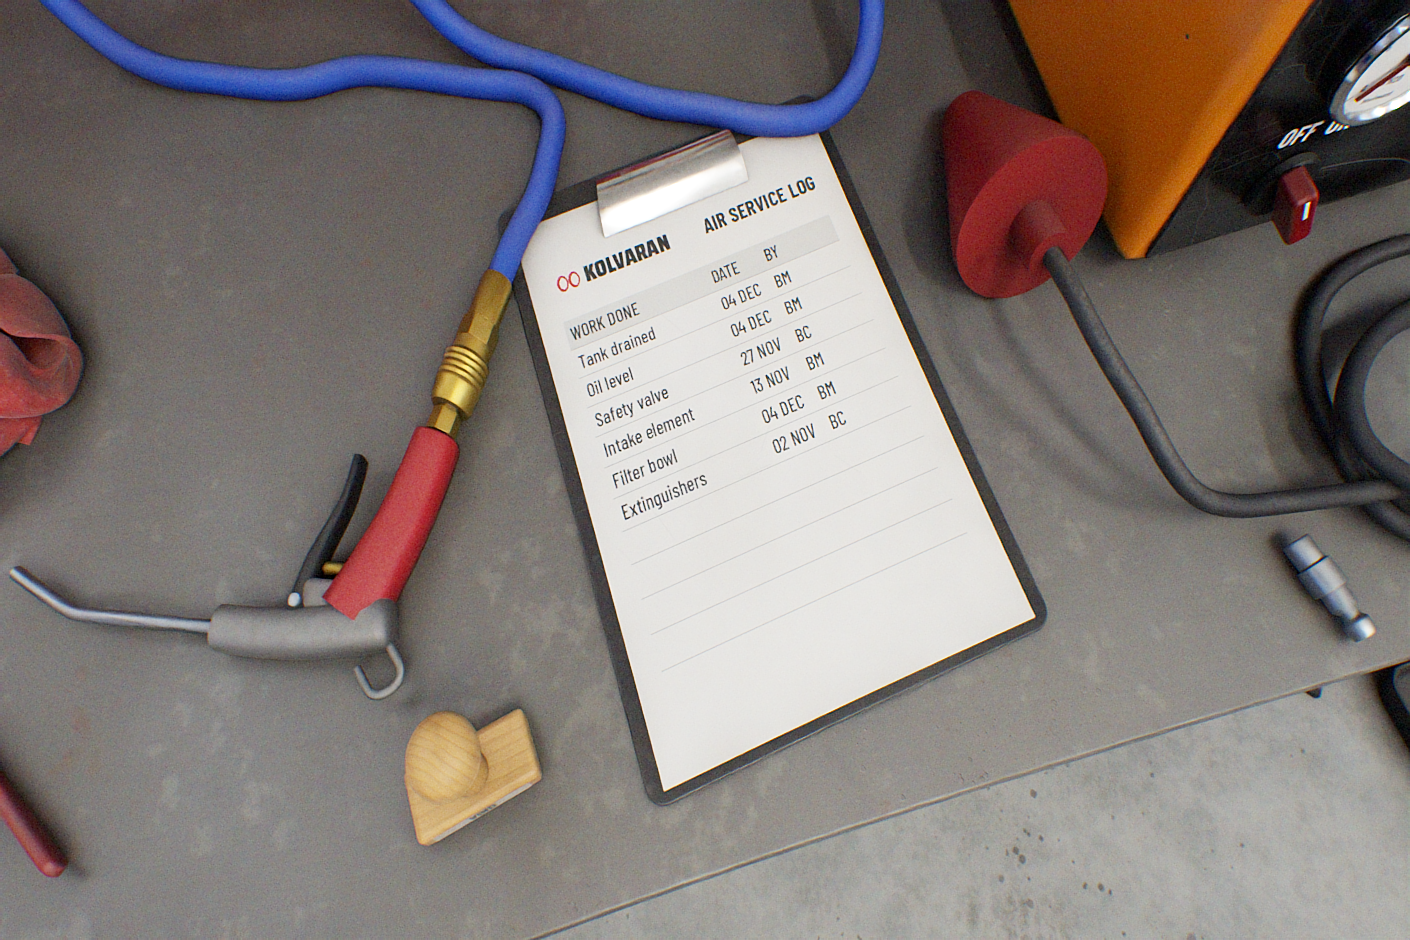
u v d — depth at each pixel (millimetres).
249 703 438
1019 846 1243
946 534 451
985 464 469
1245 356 486
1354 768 1269
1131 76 451
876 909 1220
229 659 446
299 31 593
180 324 516
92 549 469
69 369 496
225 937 402
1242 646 432
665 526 458
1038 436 474
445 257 528
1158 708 423
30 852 404
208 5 603
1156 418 421
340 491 476
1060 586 445
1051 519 458
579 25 589
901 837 1251
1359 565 445
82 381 505
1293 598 440
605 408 483
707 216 527
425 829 398
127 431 493
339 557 463
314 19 597
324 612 430
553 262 519
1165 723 421
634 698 429
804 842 407
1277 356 486
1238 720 1295
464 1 599
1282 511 434
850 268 510
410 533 443
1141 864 1232
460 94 564
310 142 561
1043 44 523
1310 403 469
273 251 533
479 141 558
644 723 424
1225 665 429
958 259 477
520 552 461
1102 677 429
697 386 486
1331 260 505
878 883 1231
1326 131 428
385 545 439
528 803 417
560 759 423
